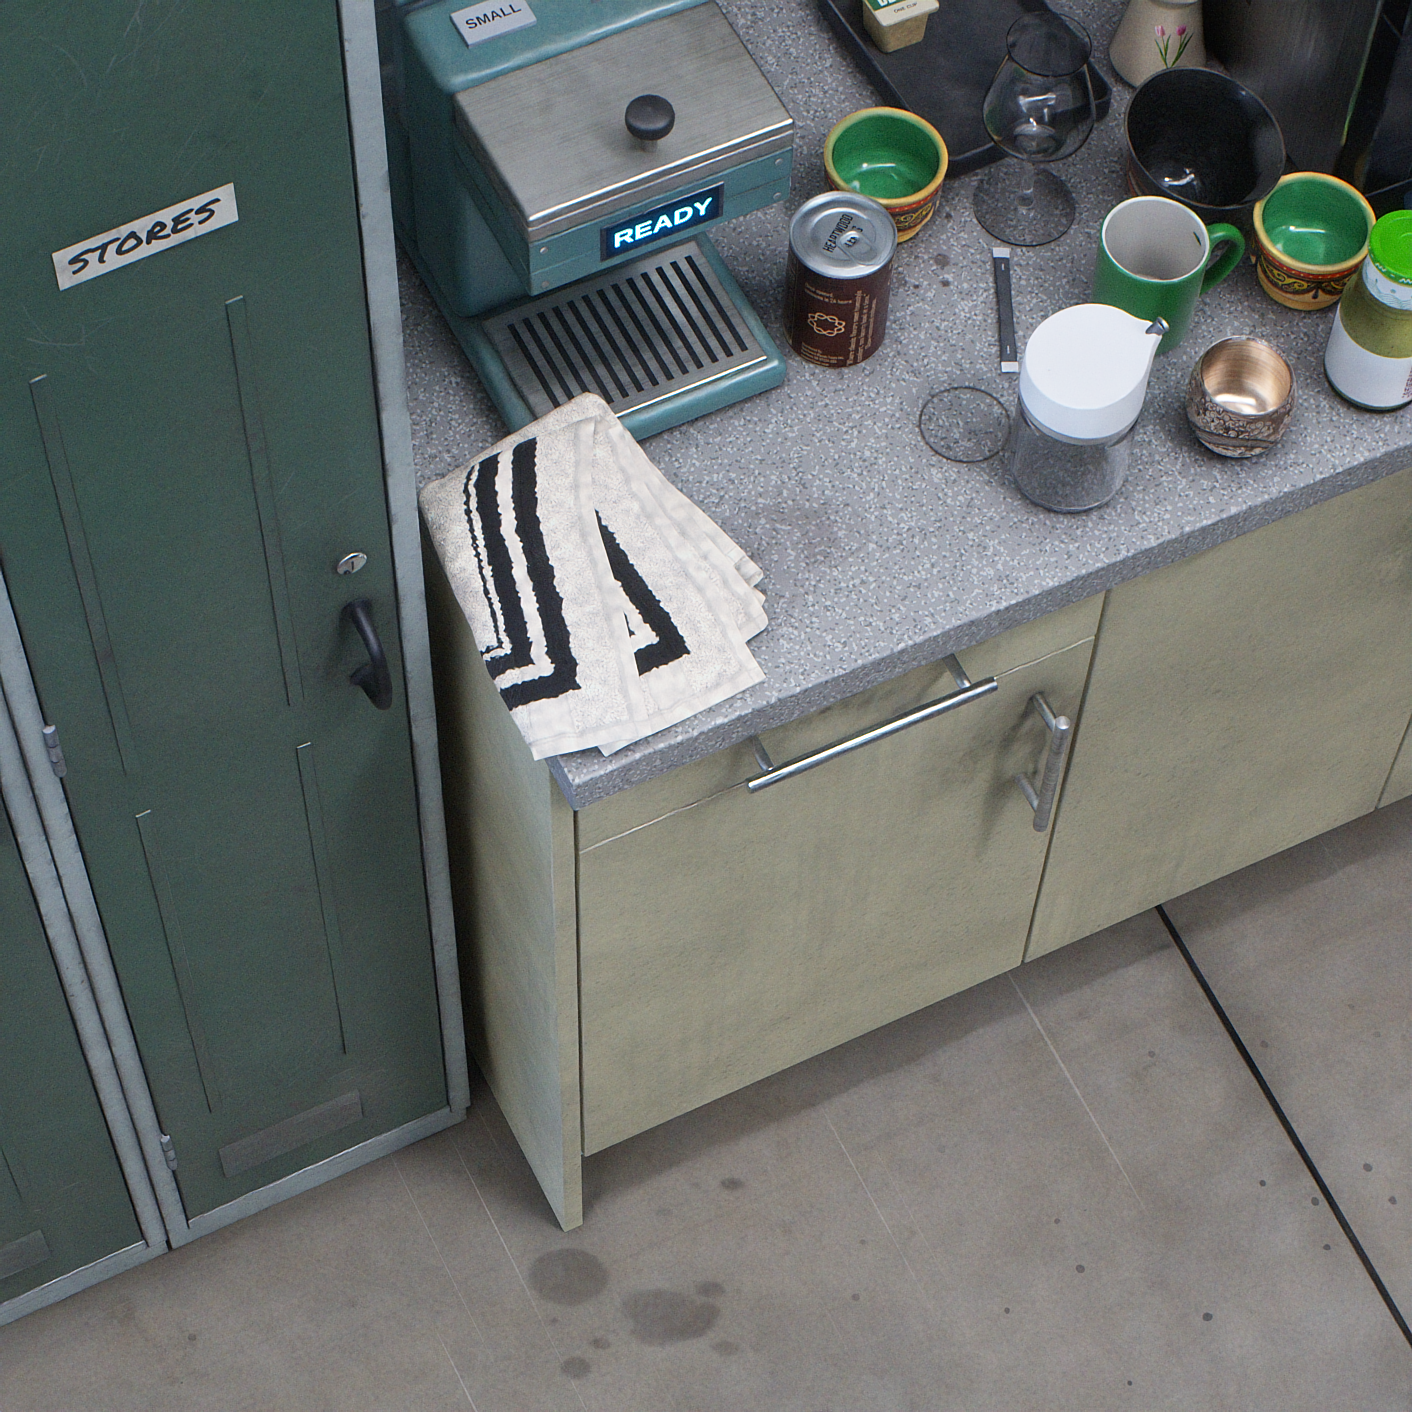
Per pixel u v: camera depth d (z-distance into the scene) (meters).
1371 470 2.574
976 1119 3.371
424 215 2.499
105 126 1.901
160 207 1.985
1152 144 2.609
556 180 2.277
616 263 2.354
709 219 2.352
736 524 2.535
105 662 2.381
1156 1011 3.408
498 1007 3.144
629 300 2.553
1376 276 2.443
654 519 2.502
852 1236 3.332
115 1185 3.124
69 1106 2.948
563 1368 3.290
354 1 1.899
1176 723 2.930
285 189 2.022
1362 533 2.761
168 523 2.273
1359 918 3.441
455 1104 3.303
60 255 1.981
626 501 2.507
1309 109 2.565
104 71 1.860
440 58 2.313
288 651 2.475
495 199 2.317
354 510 2.358
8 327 2.020
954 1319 3.305
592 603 2.477
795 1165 3.356
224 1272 3.322
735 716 2.484
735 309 2.551
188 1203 3.228
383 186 2.060
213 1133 3.121
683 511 2.503
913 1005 3.224
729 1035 3.095
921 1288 3.315
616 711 2.455
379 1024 3.079
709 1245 3.330
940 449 2.557
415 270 2.611
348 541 2.388
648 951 2.866
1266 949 3.430
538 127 2.292
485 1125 3.370
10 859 2.556
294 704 2.542
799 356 2.584
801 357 2.581
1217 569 2.706
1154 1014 3.407
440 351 2.586
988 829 2.952
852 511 2.539
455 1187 3.350
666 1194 3.347
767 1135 3.366
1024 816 2.961
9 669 2.339
